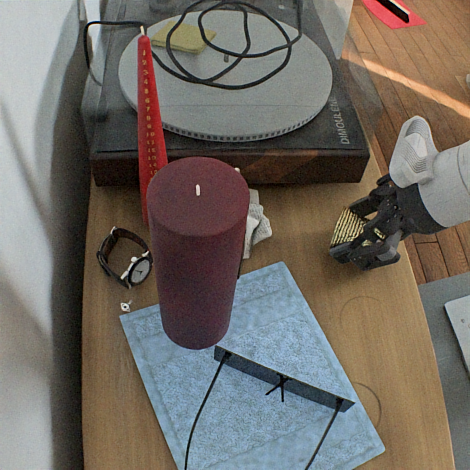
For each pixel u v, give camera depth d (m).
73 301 0.696
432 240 1.393
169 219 0.354
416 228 0.482
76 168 0.770
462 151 0.421
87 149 0.874
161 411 0.495
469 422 0.794
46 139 0.580
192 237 0.348
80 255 0.773
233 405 0.503
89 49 0.883
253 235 0.622
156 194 0.366
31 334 0.475
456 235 1.408
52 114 0.609
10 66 0.426
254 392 0.512
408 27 2.082
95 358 0.529
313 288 0.592
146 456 0.470
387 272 0.608
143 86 0.442
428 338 0.557
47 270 0.564
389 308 0.579
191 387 0.513
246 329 0.554
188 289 0.415
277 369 0.528
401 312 0.577
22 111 0.476
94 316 0.558
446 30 2.121
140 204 0.650
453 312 0.920
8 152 0.433
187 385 0.514
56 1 0.591
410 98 1.760
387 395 0.516
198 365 0.527
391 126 1.659
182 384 0.514
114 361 0.528
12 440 0.364
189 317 0.463
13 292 0.432
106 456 0.466
